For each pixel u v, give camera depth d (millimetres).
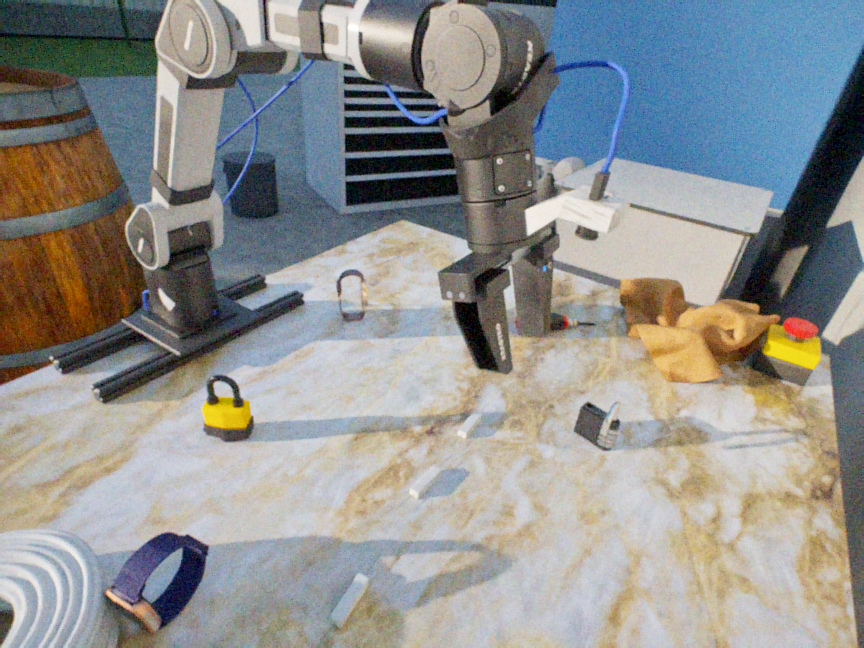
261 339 715
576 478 545
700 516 517
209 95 503
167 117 505
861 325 1002
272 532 458
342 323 770
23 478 485
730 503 535
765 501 542
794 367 727
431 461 547
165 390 607
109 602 363
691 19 1593
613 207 315
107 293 1440
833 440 638
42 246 1266
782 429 647
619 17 1694
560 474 548
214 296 683
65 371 614
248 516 470
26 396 579
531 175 347
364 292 747
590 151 1919
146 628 354
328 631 386
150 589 406
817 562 483
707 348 701
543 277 422
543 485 532
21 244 1235
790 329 726
